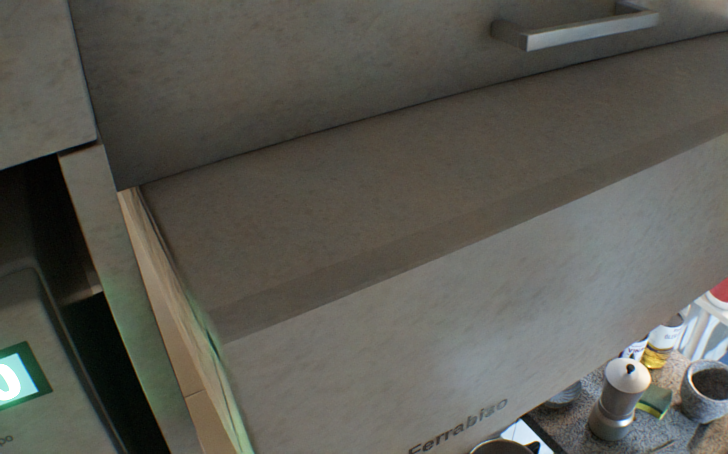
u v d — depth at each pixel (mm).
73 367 267
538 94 384
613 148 322
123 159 292
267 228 269
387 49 340
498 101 375
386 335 244
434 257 248
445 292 254
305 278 240
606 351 341
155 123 292
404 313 246
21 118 192
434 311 254
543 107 367
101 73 265
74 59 193
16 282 248
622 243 306
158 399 287
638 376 1045
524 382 302
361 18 322
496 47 381
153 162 301
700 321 1686
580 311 302
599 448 1103
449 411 276
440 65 365
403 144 330
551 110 363
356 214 276
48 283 276
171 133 299
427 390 263
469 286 260
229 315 224
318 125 342
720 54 462
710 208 346
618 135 335
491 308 269
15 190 312
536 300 283
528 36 345
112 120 279
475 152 321
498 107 368
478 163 311
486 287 265
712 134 336
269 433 229
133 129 287
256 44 299
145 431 495
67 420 275
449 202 282
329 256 251
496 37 369
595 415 1116
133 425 500
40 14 179
